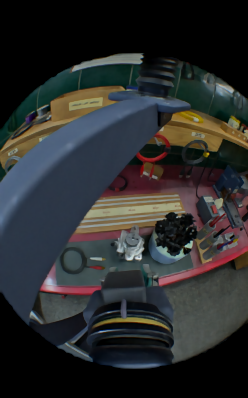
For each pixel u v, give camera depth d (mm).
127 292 86
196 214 619
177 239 404
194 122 341
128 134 59
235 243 551
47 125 260
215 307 1043
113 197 598
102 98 257
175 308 1065
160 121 88
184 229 439
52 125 256
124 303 80
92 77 291
